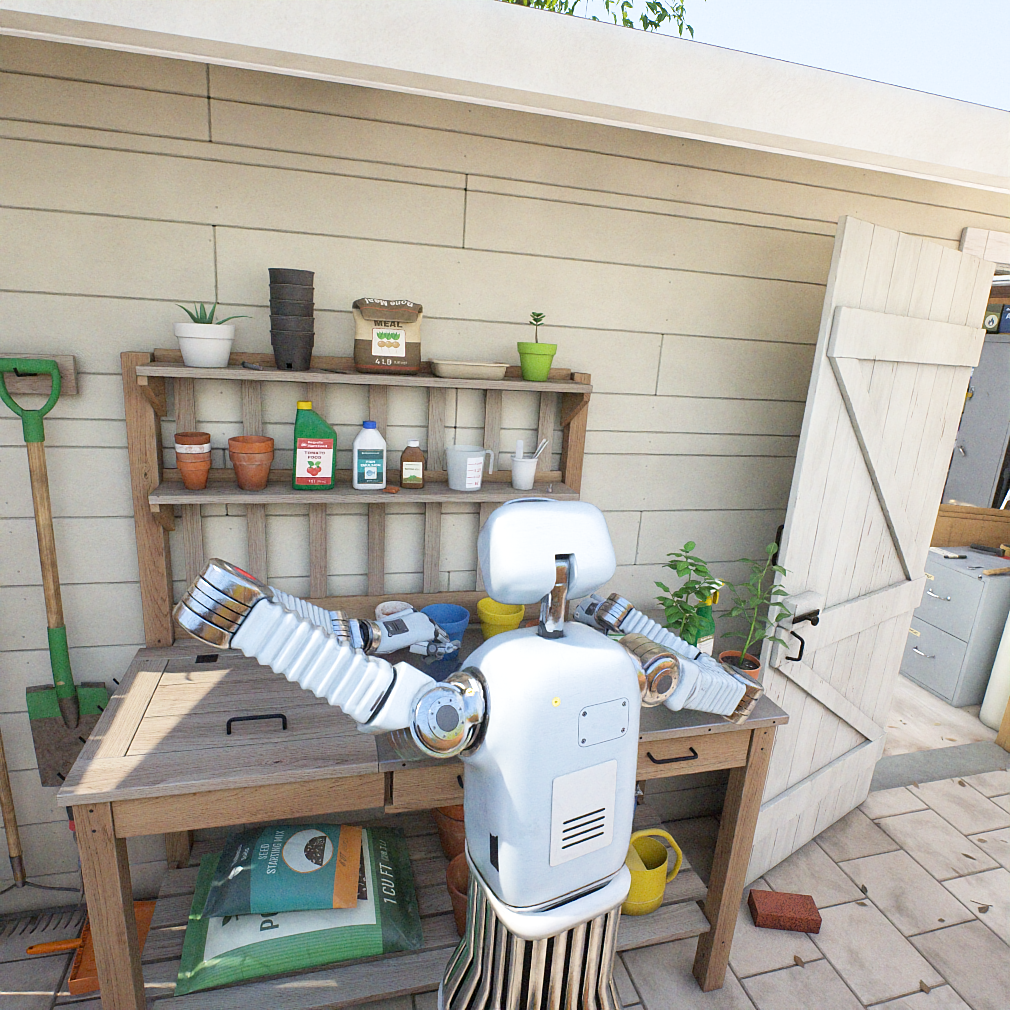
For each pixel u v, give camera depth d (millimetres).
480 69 896
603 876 954
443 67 885
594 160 1689
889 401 1836
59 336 1484
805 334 1989
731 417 1999
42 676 1674
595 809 911
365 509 1779
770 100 1000
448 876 1595
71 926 1812
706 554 2111
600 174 1703
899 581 2191
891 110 1040
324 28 830
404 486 1659
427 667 1639
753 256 1876
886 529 2029
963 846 2336
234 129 1465
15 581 1597
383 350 1526
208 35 809
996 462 5334
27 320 1459
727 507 2083
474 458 1649
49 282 1451
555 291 1755
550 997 941
